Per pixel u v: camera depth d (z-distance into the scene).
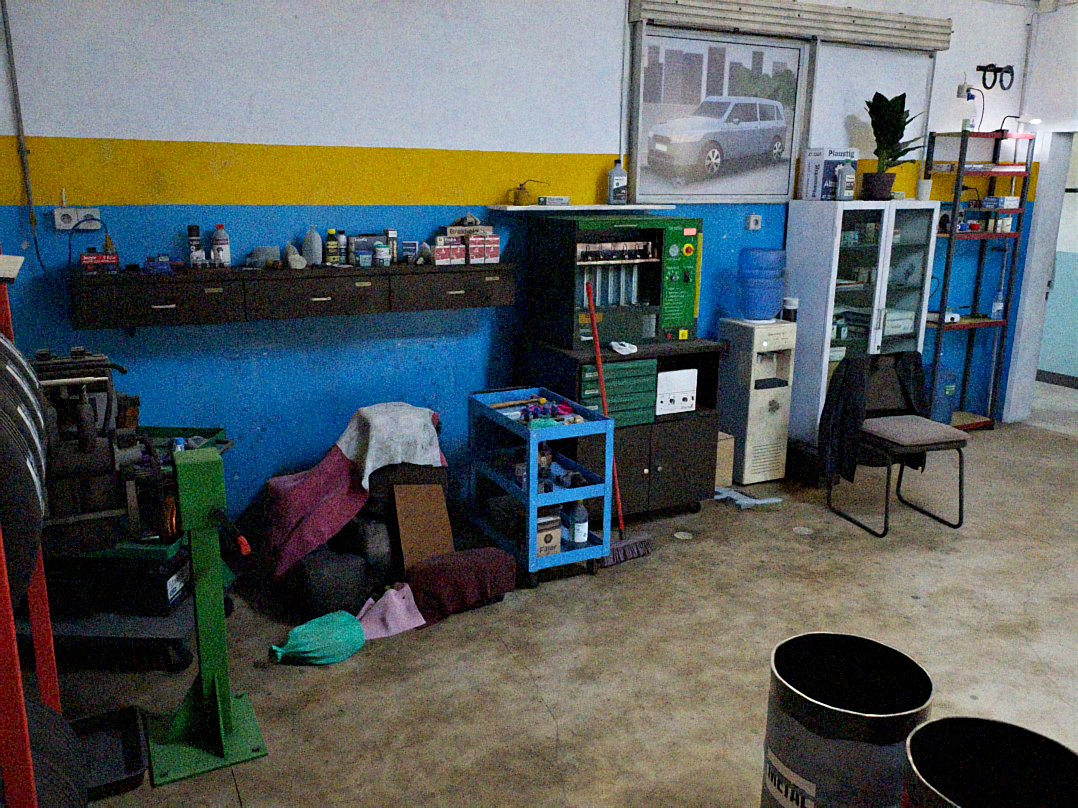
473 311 4.659
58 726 2.021
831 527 4.578
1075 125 5.960
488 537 4.396
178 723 2.779
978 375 6.650
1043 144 6.161
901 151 5.213
